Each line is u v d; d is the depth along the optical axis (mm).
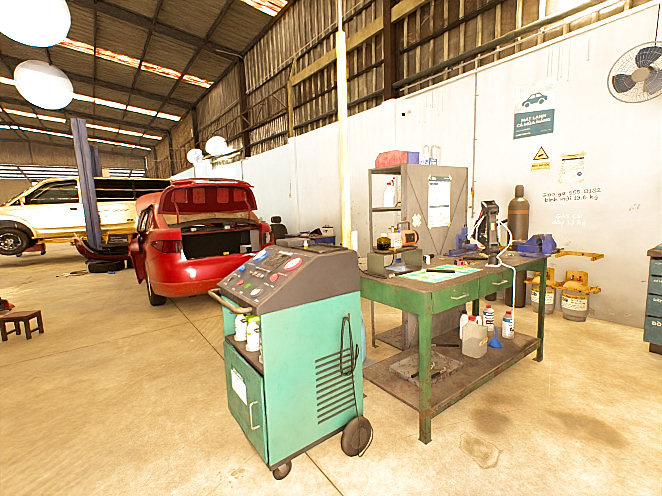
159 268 3890
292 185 8152
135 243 4473
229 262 4116
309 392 1548
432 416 1779
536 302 3654
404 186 2467
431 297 1676
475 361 2277
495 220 2168
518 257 2455
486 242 2422
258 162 9787
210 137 13939
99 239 8553
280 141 9011
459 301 1824
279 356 1433
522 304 3849
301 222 8123
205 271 3958
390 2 5271
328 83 7058
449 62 4570
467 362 2267
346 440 1636
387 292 1875
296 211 8129
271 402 1429
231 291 1598
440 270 2014
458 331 2800
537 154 3722
